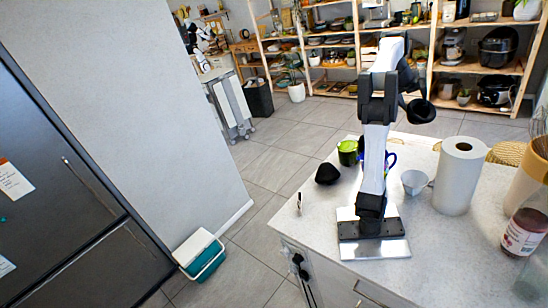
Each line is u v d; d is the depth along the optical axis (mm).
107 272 1448
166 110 1484
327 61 3449
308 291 1148
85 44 1105
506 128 2273
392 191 879
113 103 1258
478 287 571
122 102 1289
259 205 2248
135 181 1442
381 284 637
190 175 1722
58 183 1168
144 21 1269
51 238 1193
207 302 1620
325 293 1013
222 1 4560
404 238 713
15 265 1100
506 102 2419
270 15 4091
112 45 1189
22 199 1073
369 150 640
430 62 2562
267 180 2506
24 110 1011
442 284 599
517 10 1917
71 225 1250
